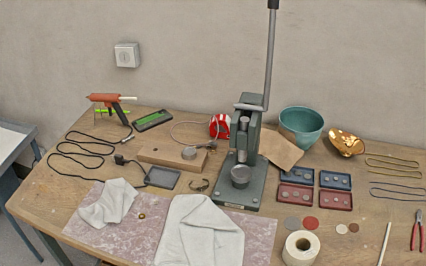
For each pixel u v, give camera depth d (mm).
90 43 1187
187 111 1257
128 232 778
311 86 1041
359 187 886
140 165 968
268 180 935
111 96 1096
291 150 967
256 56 1038
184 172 971
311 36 936
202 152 1002
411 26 778
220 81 1135
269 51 694
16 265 1468
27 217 790
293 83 1056
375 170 943
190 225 784
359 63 932
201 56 1096
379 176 917
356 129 1080
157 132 1143
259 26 971
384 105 985
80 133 1140
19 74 1425
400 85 917
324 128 1122
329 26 895
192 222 772
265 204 858
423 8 717
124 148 1070
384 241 695
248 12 952
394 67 890
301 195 875
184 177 953
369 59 910
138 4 1033
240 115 786
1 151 1298
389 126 1024
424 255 625
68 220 799
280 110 1135
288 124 1096
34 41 1260
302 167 958
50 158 1022
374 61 907
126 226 795
